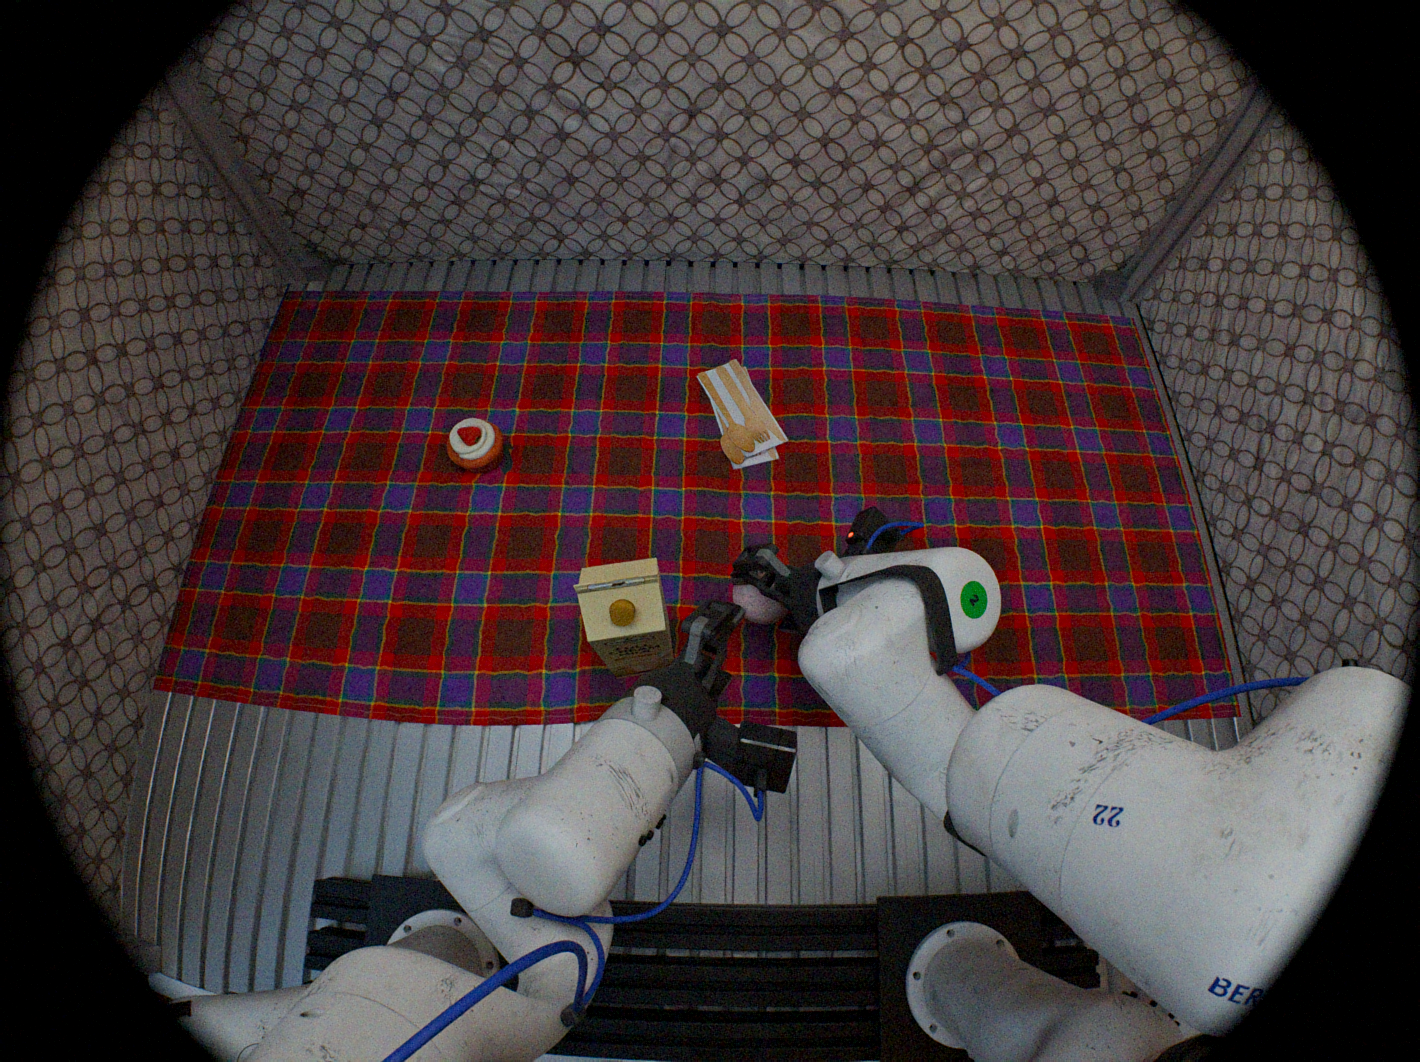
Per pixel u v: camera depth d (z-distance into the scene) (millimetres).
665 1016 608
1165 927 160
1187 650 773
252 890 655
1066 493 858
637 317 968
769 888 672
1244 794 167
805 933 626
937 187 865
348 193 880
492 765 718
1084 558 822
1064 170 819
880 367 936
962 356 946
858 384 923
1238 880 149
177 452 783
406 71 710
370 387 916
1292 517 692
